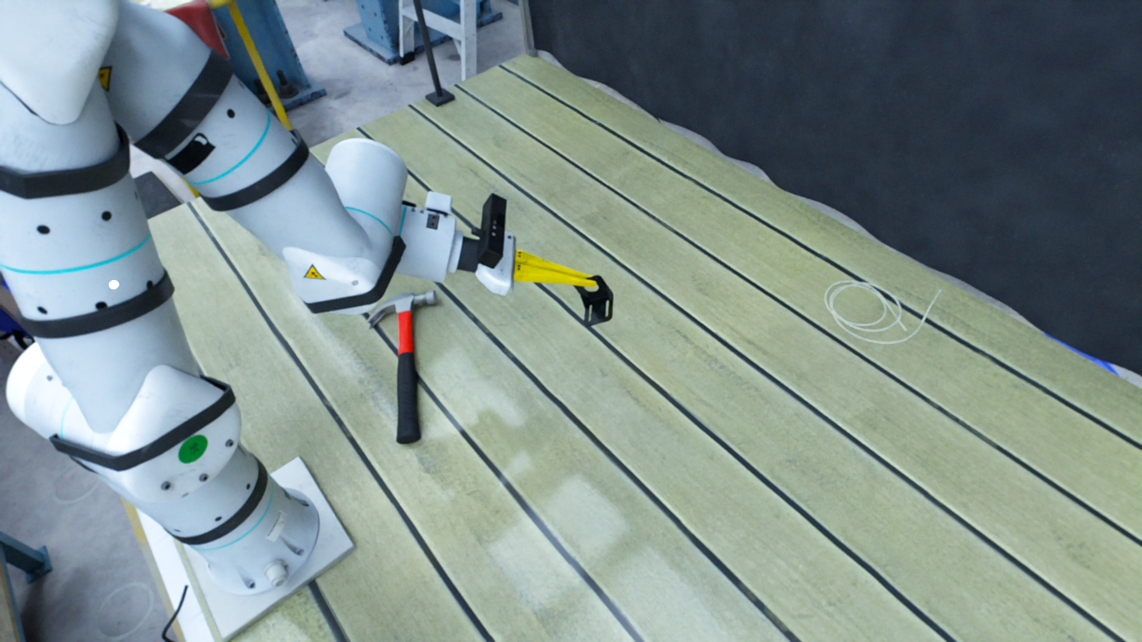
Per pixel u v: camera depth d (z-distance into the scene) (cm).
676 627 83.7
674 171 147.6
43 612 168.0
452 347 117.2
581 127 161.8
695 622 84.0
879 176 122.3
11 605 151.5
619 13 155.7
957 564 86.8
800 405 104.6
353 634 85.6
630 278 125.9
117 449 56.7
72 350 52.0
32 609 168.7
